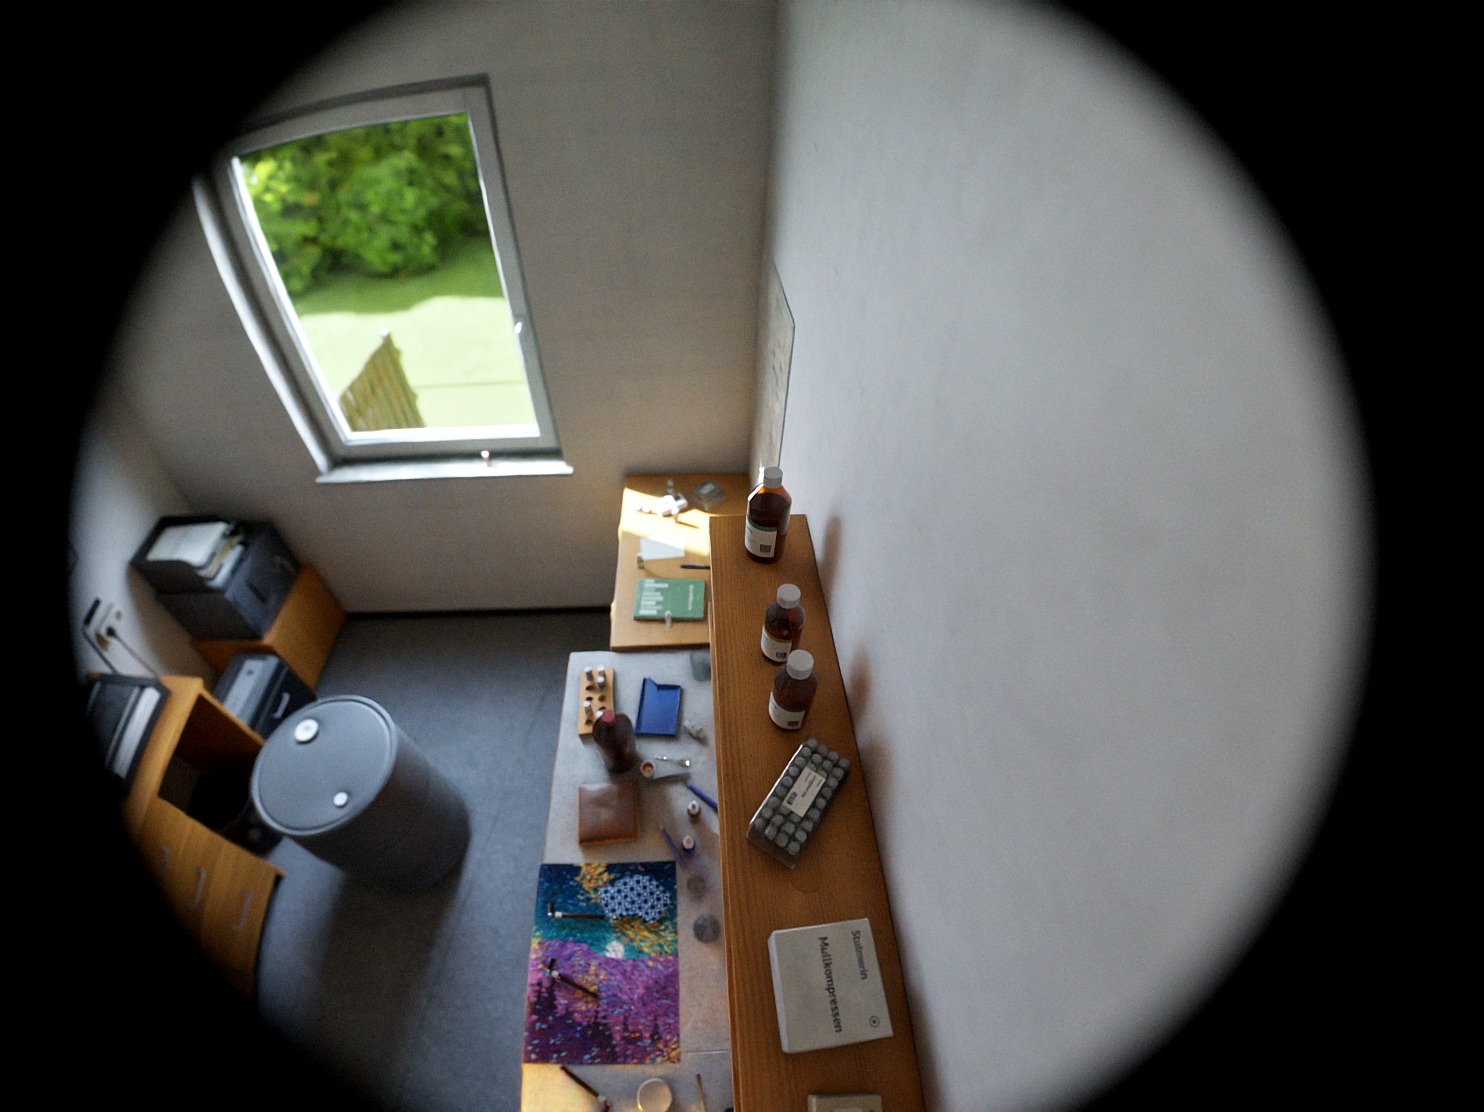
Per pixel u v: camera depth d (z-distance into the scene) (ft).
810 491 3.632
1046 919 1.164
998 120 1.233
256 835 6.473
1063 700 1.139
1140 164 0.818
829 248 2.925
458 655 9.018
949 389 1.633
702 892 4.209
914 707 1.978
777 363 4.737
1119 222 0.895
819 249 3.148
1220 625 0.751
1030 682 1.264
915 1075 1.813
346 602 9.136
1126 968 0.893
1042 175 1.098
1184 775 0.810
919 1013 1.872
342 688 8.527
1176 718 0.833
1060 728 1.148
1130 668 0.943
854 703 2.746
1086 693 1.065
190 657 7.282
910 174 1.796
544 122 4.554
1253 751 0.683
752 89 4.472
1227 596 0.738
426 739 8.029
